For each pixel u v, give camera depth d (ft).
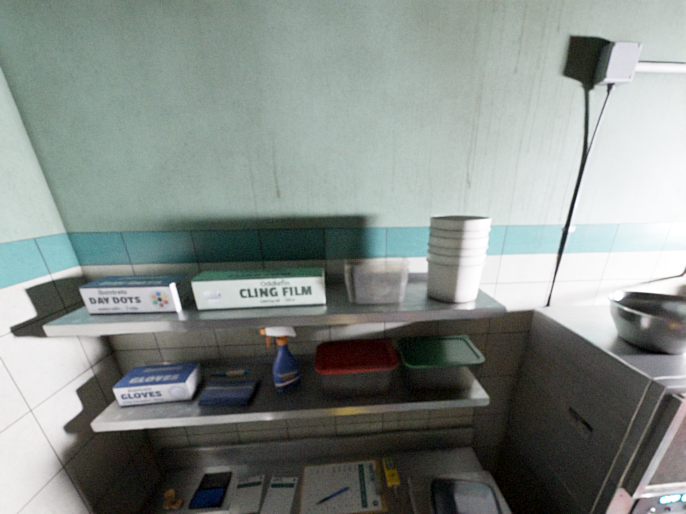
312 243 3.083
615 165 3.046
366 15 2.407
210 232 2.953
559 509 3.023
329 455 4.146
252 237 3.007
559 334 2.923
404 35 2.479
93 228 2.845
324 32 2.426
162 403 2.924
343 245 3.120
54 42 2.306
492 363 3.899
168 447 3.969
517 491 3.770
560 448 2.973
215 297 2.513
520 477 3.691
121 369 3.456
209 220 2.908
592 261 3.448
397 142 2.787
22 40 2.285
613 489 2.393
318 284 2.580
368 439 4.093
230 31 2.372
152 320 2.366
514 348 3.835
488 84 2.669
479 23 2.492
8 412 2.293
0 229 2.289
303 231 3.028
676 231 3.394
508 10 2.476
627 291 2.760
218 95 2.527
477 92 2.686
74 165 2.632
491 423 4.324
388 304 2.663
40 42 2.298
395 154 2.825
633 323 2.351
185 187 2.777
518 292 3.521
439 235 2.530
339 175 2.854
